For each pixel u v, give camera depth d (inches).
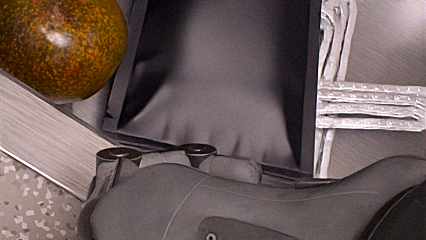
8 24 19.85
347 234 9.73
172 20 23.15
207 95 22.92
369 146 25.96
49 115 15.71
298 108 23.75
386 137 26.27
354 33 26.88
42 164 15.42
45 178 15.45
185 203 10.81
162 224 10.83
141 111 22.47
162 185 11.14
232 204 10.61
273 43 23.50
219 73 23.05
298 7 24.40
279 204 10.43
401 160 10.02
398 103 25.84
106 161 13.45
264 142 23.12
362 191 9.90
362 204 9.82
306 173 23.35
